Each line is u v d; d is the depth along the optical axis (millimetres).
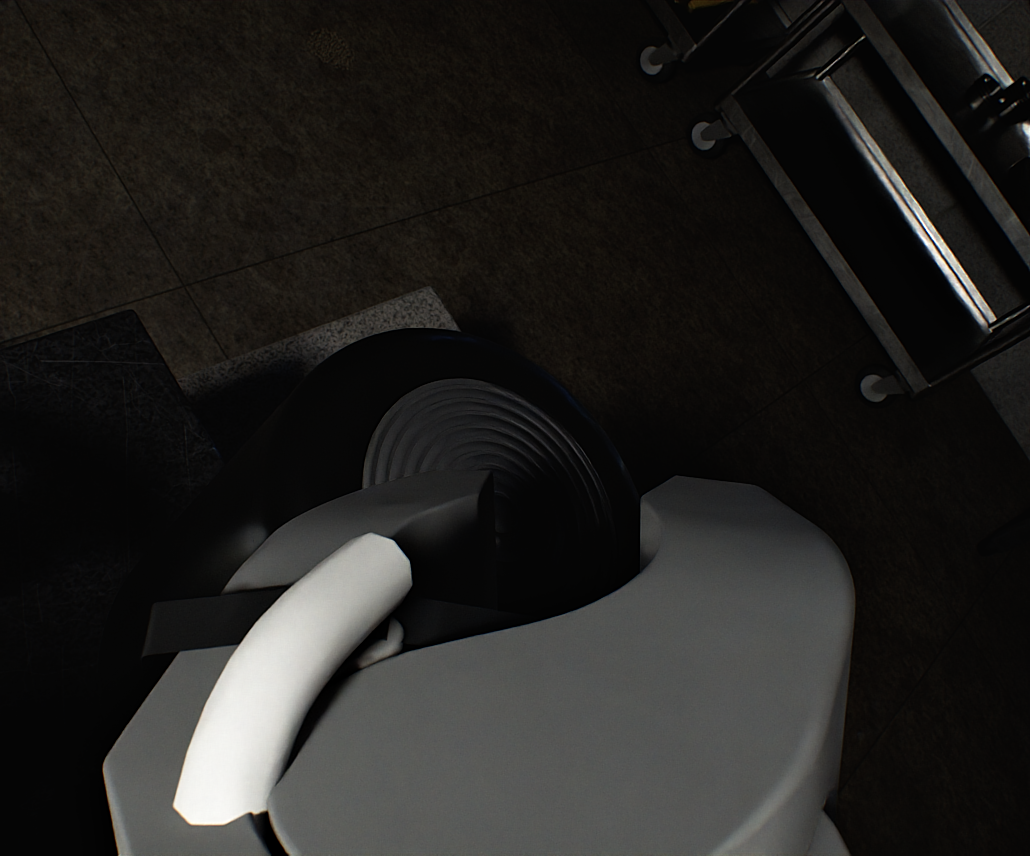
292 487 266
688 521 150
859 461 2297
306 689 98
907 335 2346
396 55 2020
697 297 2222
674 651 113
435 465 290
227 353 1516
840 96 2671
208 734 92
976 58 2390
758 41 2539
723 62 2758
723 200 2451
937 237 2632
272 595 122
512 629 118
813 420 2265
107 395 565
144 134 1602
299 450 271
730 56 2772
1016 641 2343
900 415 2478
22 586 497
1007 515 2563
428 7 2144
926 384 2261
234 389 958
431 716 103
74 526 524
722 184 2480
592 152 2240
